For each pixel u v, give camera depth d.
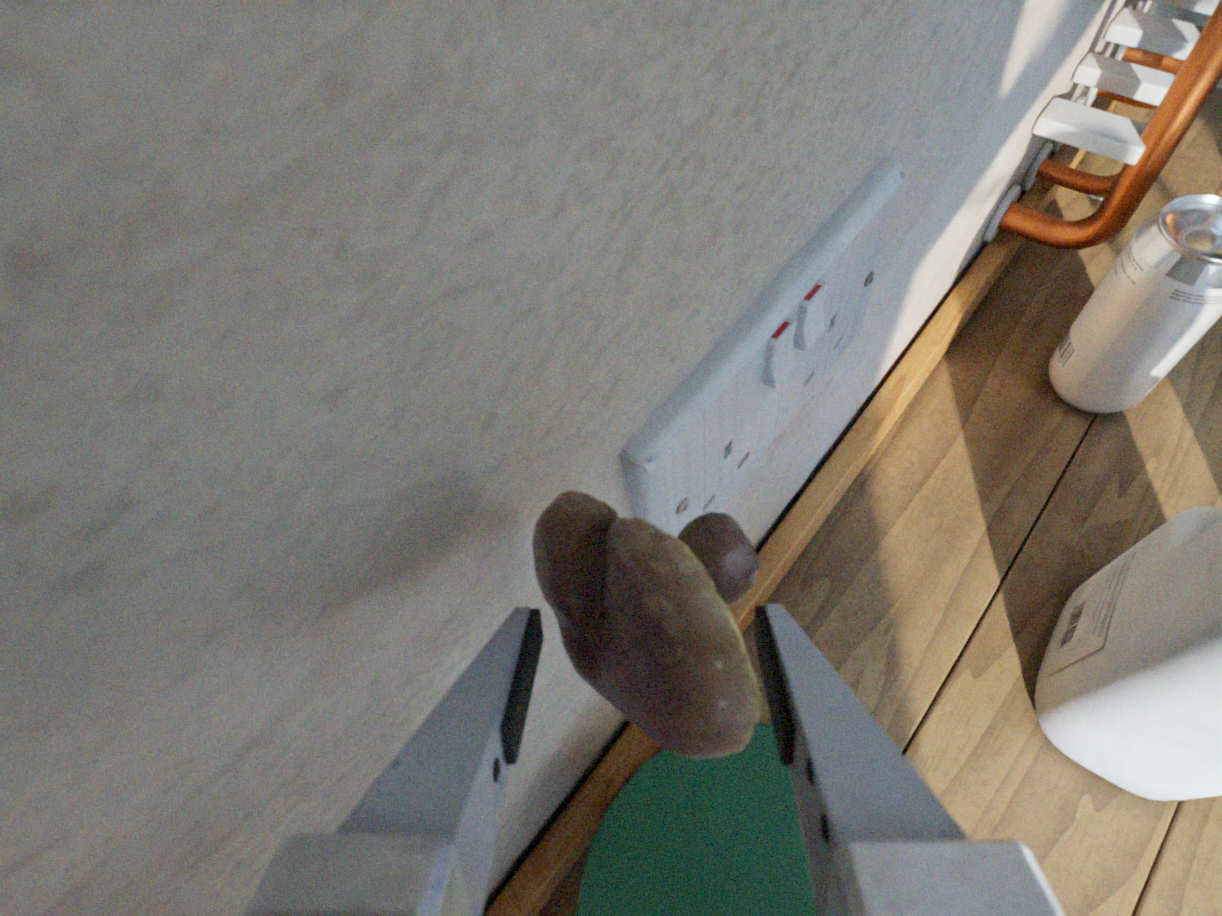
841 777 0.090
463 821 0.087
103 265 0.064
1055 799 0.363
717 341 0.196
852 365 0.367
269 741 0.124
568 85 0.099
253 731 0.119
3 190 0.055
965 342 0.525
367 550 0.118
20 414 0.064
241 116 0.067
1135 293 0.391
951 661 0.406
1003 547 0.438
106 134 0.059
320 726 0.135
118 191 0.062
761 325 0.198
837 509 0.467
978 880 0.072
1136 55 0.577
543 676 0.228
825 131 0.180
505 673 0.116
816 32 0.148
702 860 0.253
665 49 0.112
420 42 0.077
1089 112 0.422
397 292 0.094
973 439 0.481
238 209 0.071
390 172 0.083
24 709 0.081
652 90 0.115
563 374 0.139
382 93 0.077
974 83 0.271
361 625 0.128
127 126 0.059
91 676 0.086
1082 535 0.436
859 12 0.160
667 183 0.133
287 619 0.111
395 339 0.098
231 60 0.063
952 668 0.409
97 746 0.093
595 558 0.119
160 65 0.059
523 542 0.164
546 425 0.144
